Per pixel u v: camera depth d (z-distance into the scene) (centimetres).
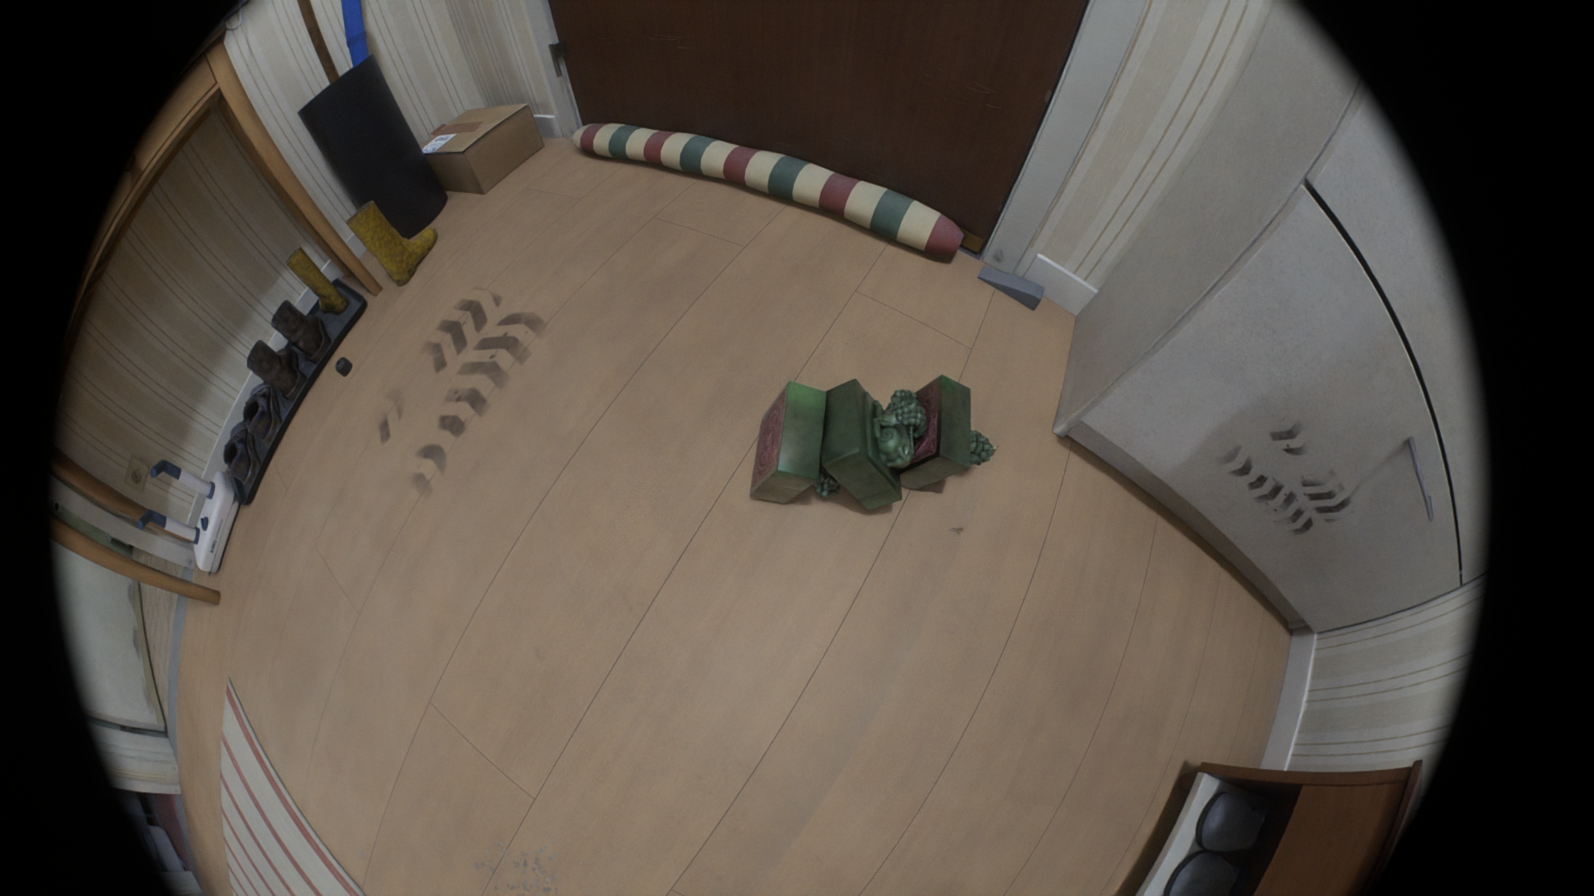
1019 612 47.9
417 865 34.6
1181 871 26.5
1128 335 40.3
